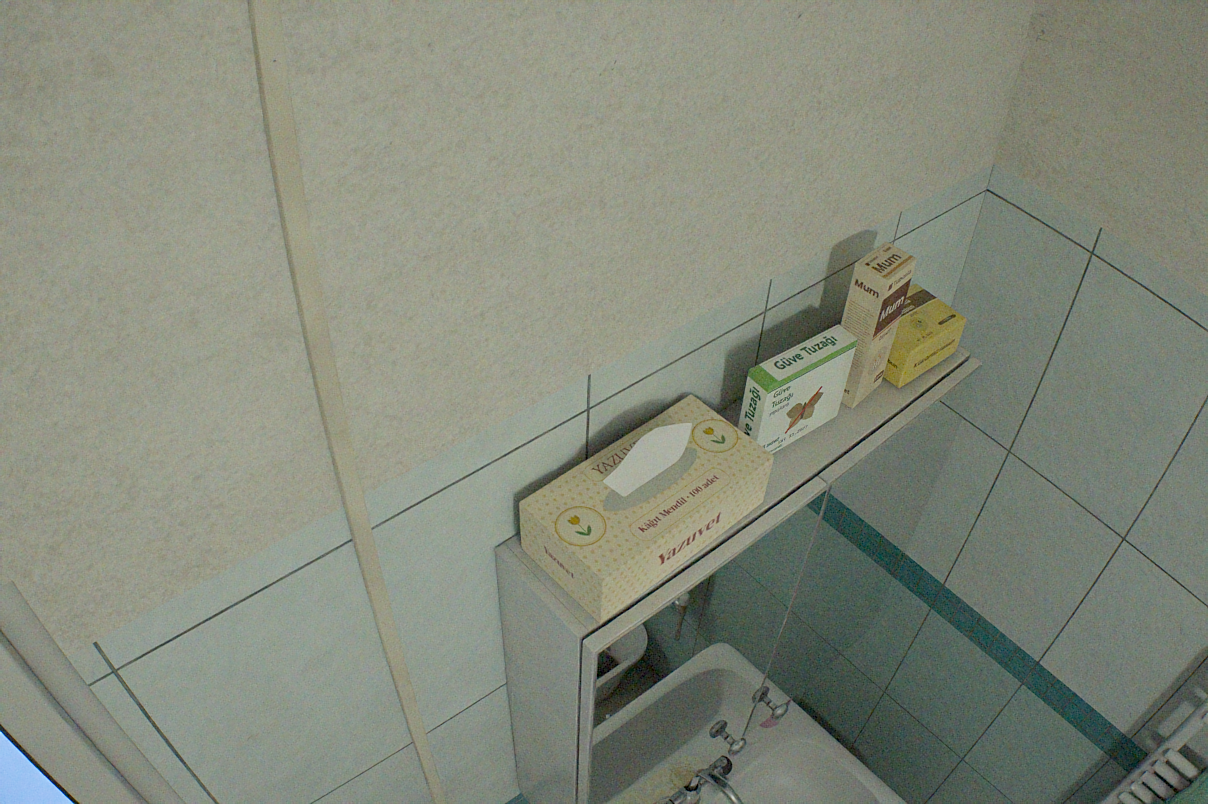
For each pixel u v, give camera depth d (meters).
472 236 0.672
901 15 0.869
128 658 0.659
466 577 0.923
